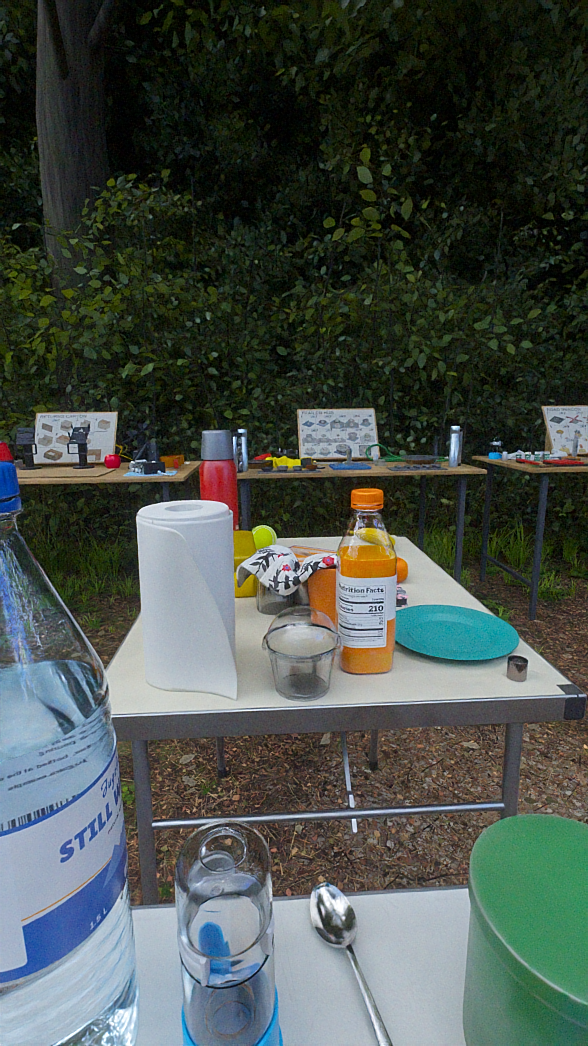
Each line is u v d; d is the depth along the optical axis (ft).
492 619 2.575
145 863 2.216
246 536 3.472
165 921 1.122
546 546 11.900
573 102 14.831
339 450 9.053
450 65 15.232
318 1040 0.906
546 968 0.709
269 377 12.216
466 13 14.421
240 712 1.912
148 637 2.033
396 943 1.069
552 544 11.591
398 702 1.949
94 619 8.270
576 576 10.248
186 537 1.905
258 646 2.425
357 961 0.993
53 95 11.727
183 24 19.755
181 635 1.977
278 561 2.680
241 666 2.237
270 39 18.234
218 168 20.566
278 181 22.636
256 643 2.456
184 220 21.014
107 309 10.401
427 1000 0.965
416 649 2.262
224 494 3.938
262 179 20.581
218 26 19.685
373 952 1.052
